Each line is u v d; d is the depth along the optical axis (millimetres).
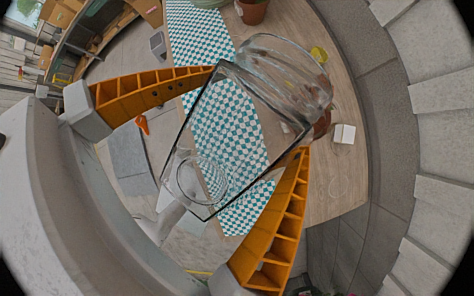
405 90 128
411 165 137
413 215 117
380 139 235
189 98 365
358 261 290
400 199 162
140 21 1339
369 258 232
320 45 290
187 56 360
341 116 296
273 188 340
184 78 56
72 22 556
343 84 287
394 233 158
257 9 245
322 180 315
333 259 520
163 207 611
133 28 1368
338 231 497
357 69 251
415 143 125
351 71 277
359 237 320
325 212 316
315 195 321
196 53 354
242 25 325
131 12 1040
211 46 345
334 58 285
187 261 1425
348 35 223
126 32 1399
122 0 1029
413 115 122
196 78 63
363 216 315
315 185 320
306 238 1124
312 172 320
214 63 347
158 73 52
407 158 149
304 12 285
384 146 223
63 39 632
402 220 142
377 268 176
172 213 424
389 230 180
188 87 64
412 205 122
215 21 337
